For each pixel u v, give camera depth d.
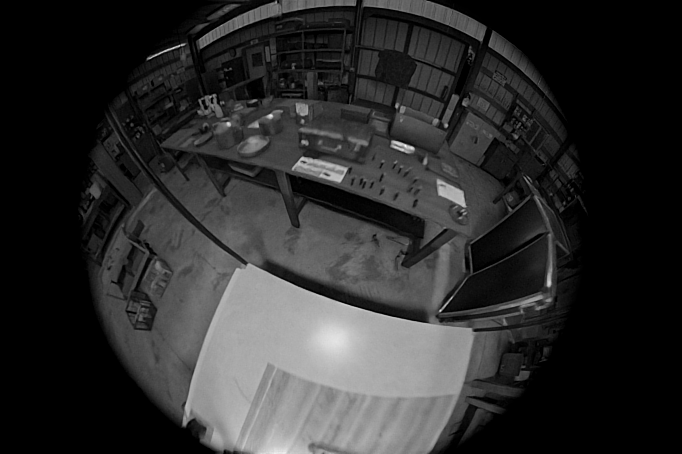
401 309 1.246
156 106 1.968
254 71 2.969
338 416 0.333
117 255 0.626
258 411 0.308
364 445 0.220
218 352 0.438
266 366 0.446
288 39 2.087
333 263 1.467
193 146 1.087
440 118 2.721
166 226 1.523
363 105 2.760
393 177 0.876
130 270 0.896
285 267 1.418
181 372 0.642
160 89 1.814
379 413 0.334
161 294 1.039
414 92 2.554
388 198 0.785
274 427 0.267
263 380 0.407
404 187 0.838
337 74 2.757
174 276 1.201
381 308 1.256
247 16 1.350
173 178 2.063
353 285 1.364
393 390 0.400
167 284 1.130
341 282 1.375
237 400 0.321
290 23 1.466
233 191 1.882
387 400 0.372
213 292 1.205
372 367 0.470
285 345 0.509
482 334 1.000
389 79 2.139
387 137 1.144
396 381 0.424
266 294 0.618
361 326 0.569
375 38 1.777
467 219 0.739
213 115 1.529
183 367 0.687
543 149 1.308
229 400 0.309
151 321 0.809
